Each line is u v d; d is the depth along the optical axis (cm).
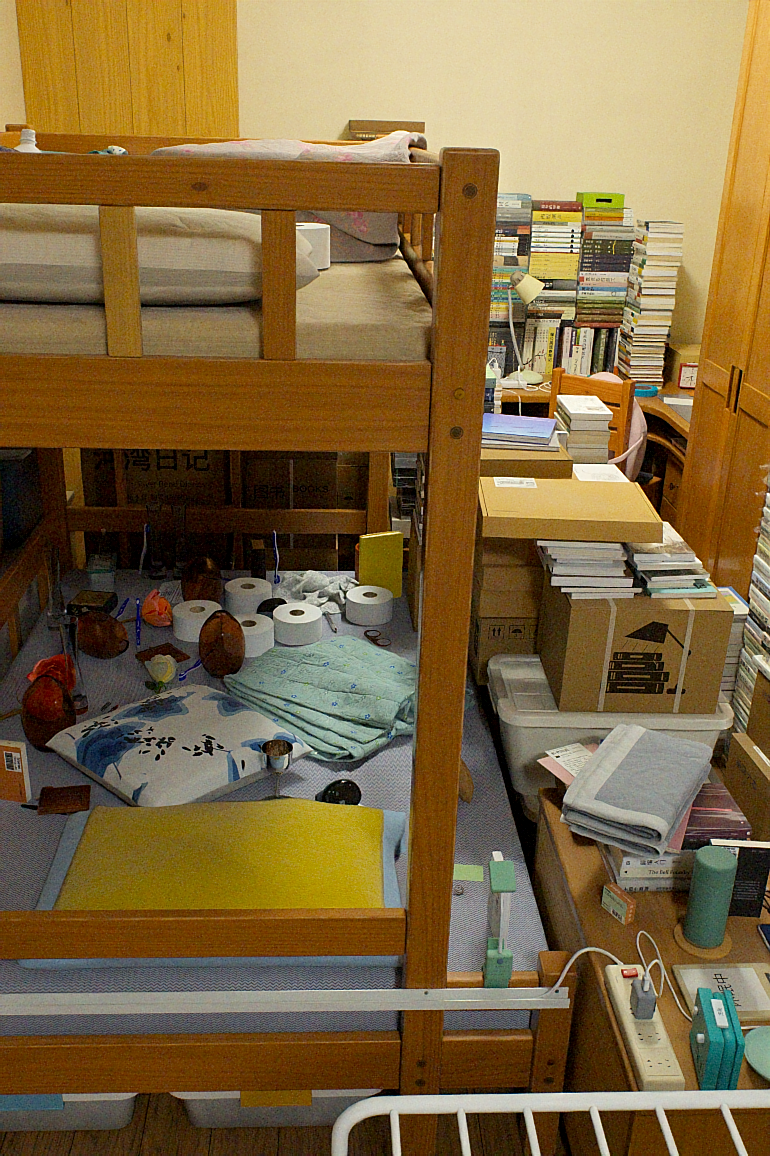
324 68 449.1
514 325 478.0
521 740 250.9
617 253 467.4
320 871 203.8
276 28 442.6
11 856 224.5
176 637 321.6
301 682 286.0
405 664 299.2
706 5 446.3
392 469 386.3
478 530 282.0
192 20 435.7
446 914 178.8
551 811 218.5
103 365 143.2
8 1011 180.2
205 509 368.1
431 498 150.7
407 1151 199.6
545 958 188.1
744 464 338.9
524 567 273.6
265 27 442.3
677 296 491.8
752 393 331.1
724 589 331.6
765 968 177.6
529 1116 100.2
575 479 285.9
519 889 219.2
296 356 149.0
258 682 288.2
